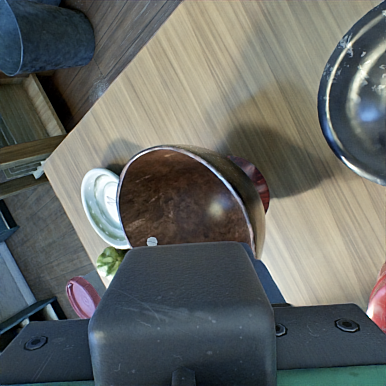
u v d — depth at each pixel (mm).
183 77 257
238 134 243
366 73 145
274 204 245
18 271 3298
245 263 55
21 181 1979
